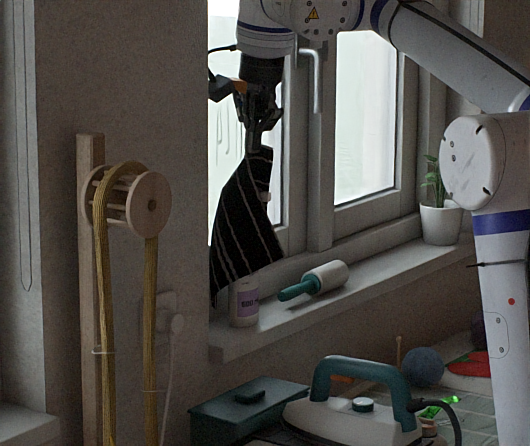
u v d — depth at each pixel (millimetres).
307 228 2828
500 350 1776
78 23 2036
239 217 2462
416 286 2999
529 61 3326
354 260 2941
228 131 2594
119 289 2191
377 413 2177
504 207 1761
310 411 2219
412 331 3011
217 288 2472
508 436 1778
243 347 2439
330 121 2794
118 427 2233
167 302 2279
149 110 2195
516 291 1758
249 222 2462
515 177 1749
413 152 3158
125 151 2160
